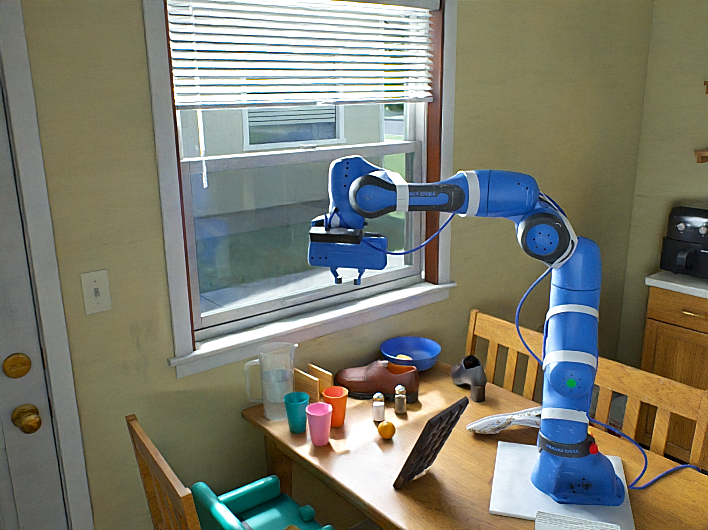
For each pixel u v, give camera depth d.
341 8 2.067
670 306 2.844
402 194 1.461
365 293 2.426
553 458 1.595
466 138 2.507
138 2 1.647
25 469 1.708
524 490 1.630
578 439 1.575
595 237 3.239
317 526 1.813
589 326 1.491
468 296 2.709
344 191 1.571
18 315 1.620
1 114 1.508
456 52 2.381
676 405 1.847
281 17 1.951
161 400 1.915
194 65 1.803
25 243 1.602
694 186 3.146
